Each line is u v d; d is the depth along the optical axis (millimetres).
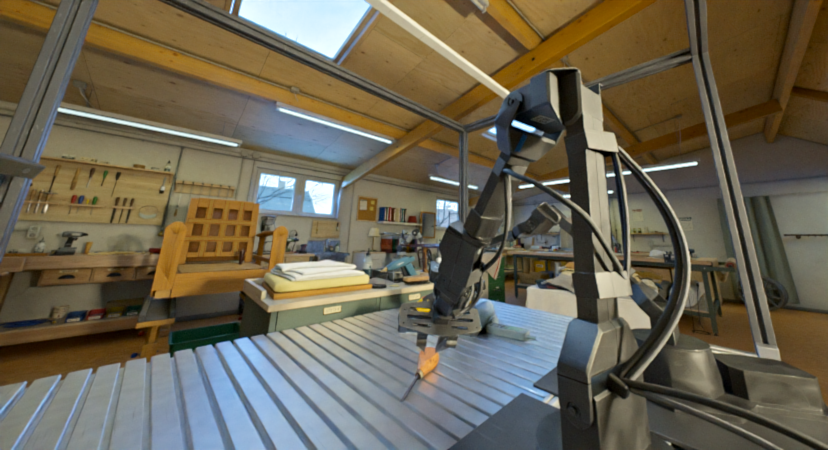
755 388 456
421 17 2397
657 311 513
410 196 6413
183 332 2172
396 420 447
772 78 3779
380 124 3873
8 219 524
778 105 3903
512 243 8608
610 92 3746
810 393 437
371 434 409
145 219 3436
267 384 542
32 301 2824
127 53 2253
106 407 459
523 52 2899
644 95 3893
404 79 3128
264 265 3778
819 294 4738
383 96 1239
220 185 3923
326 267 1225
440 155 5227
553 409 435
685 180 6274
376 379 568
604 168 295
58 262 2577
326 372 593
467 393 523
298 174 4858
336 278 1165
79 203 3086
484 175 6570
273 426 421
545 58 2495
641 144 5023
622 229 282
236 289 2027
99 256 2747
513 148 349
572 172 287
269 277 1171
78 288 3030
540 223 703
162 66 2412
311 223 4812
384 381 561
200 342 1993
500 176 361
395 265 1414
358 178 4912
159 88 2917
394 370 608
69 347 2669
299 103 3145
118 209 3296
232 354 673
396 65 2911
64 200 3037
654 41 2919
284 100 3038
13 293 2757
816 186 4955
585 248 264
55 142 3073
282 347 723
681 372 470
